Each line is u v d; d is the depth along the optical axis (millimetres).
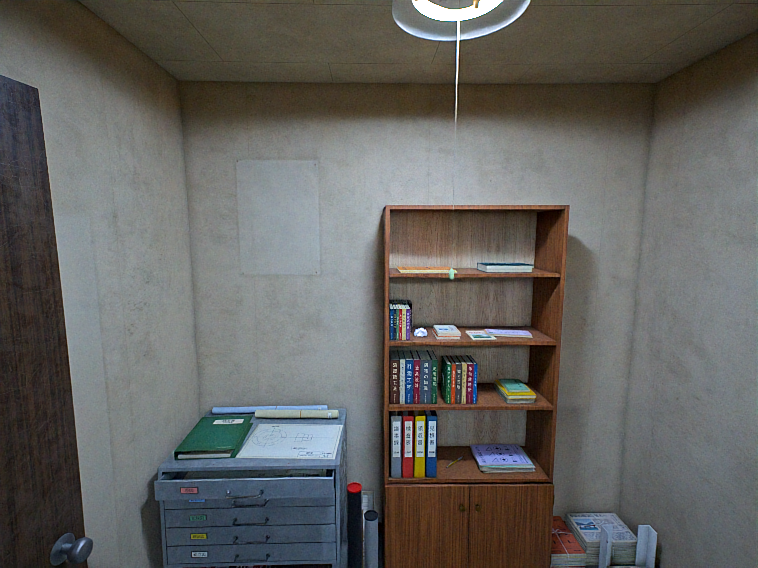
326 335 2164
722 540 1666
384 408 1937
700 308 1753
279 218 2076
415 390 1917
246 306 2134
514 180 2074
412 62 1754
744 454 1563
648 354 2072
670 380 1926
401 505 1936
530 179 2074
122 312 1517
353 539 1718
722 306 1648
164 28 1477
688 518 1834
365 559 1809
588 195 2091
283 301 2134
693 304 1790
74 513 1033
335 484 1753
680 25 1467
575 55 1697
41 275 930
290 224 2081
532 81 1983
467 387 1920
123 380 1525
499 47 1617
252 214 2070
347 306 2145
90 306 1347
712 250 1694
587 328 2187
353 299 2140
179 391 1967
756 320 1509
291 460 1709
